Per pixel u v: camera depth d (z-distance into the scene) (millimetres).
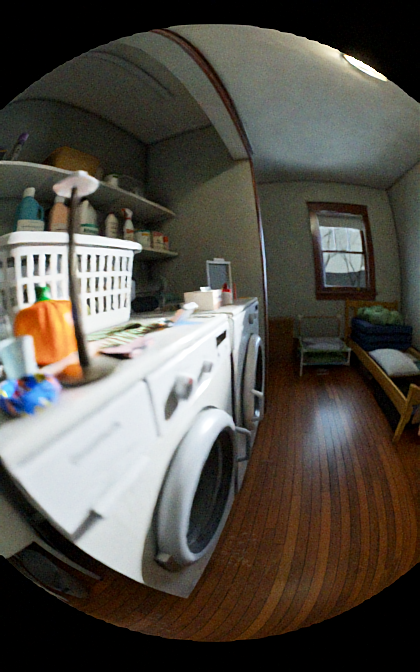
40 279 358
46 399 159
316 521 674
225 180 1419
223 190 1446
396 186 1636
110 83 438
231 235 1519
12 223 584
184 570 327
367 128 808
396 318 1916
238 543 641
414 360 1596
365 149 1198
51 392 169
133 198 1114
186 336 433
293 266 2821
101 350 339
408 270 2016
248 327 1023
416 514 320
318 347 2361
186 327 522
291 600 197
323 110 822
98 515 165
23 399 136
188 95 826
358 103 494
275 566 461
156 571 220
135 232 1286
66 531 107
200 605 243
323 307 2811
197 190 1504
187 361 420
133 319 756
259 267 1514
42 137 484
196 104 960
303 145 1519
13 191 476
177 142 1426
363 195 2174
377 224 2224
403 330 1869
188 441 383
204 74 380
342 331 2787
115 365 263
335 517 654
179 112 1050
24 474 96
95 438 192
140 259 1634
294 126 1200
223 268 1235
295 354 3069
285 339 2829
